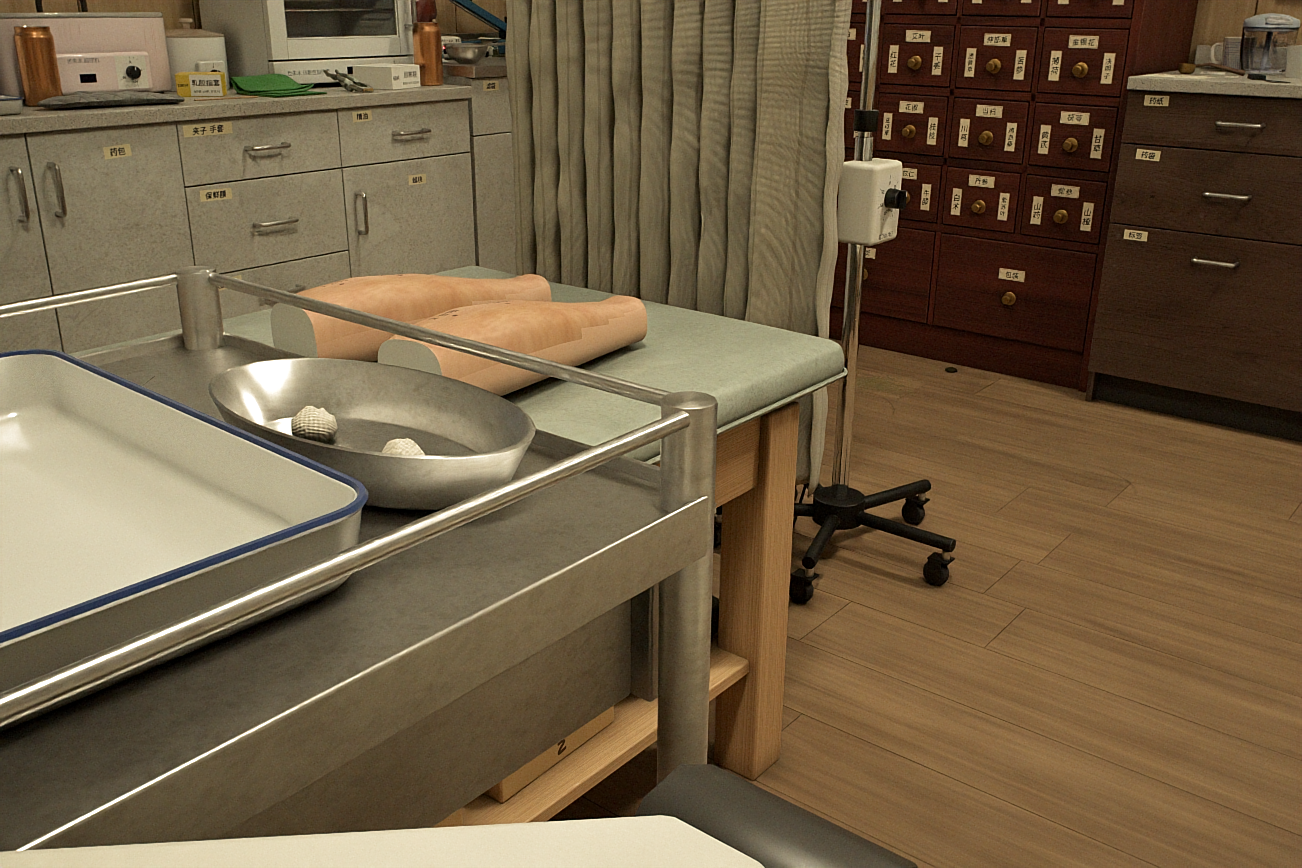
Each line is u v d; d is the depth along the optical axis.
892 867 0.171
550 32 1.814
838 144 1.618
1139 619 2.062
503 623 0.428
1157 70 3.087
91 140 2.339
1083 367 3.237
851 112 3.469
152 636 0.322
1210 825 1.548
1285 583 2.195
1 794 0.334
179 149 2.491
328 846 0.115
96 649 0.372
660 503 0.528
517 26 1.848
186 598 0.391
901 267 3.503
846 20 1.567
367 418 0.617
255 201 2.656
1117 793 1.609
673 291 1.760
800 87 1.582
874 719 1.769
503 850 0.131
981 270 3.346
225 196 2.595
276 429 0.606
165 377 0.695
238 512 0.506
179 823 0.337
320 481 0.468
